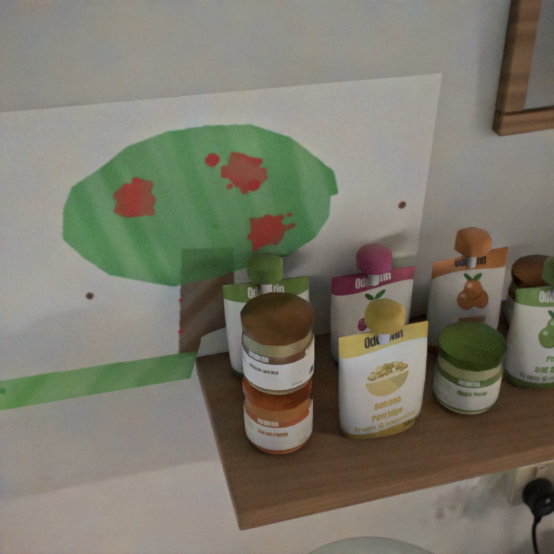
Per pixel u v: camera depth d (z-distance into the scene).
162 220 0.688
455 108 0.700
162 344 0.765
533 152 0.747
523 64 0.673
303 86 0.650
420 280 0.801
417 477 0.653
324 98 0.661
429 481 0.659
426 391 0.733
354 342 0.645
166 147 0.651
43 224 0.662
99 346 0.747
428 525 1.041
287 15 0.616
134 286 0.719
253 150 0.672
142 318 0.741
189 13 0.597
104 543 0.904
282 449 0.664
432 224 0.765
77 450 0.815
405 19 0.642
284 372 0.618
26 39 0.578
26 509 0.844
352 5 0.625
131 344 0.755
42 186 0.643
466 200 0.759
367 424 0.675
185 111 0.637
